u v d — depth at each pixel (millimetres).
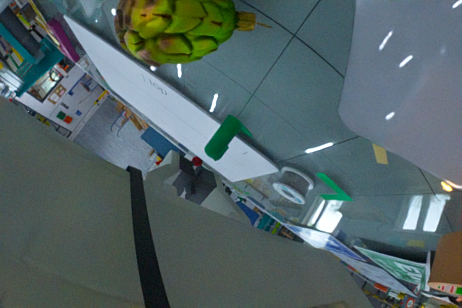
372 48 54
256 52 159
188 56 110
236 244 62
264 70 173
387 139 67
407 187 158
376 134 73
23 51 654
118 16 87
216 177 115
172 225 51
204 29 97
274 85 182
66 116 6600
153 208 51
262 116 245
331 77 131
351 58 71
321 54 120
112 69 436
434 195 133
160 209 53
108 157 7714
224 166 564
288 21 114
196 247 50
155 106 479
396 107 55
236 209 98
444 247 106
